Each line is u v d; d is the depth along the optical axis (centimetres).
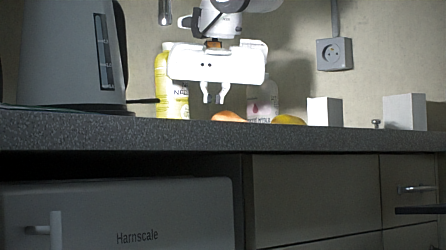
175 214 141.4
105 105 150.6
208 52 221.3
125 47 166.8
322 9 247.7
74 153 130.4
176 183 142.2
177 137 135.3
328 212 182.7
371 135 190.4
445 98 233.2
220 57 222.7
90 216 125.6
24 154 126.2
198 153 156.9
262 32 255.2
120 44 166.4
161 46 245.3
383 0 240.5
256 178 161.2
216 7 209.4
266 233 163.0
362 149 186.6
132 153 141.6
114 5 165.0
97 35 151.5
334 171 185.7
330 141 175.2
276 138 158.7
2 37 199.0
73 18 150.4
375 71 241.2
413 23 237.0
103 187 128.3
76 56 149.6
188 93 231.9
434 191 229.7
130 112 153.4
